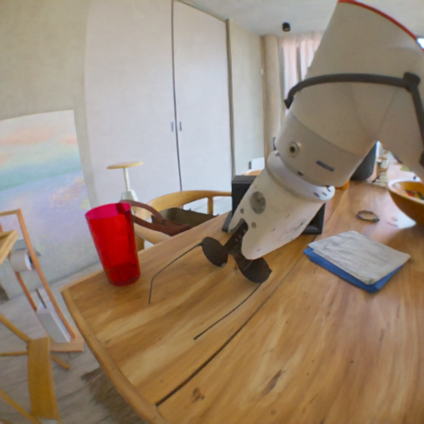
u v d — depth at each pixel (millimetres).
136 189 2210
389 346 172
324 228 491
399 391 111
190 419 132
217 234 494
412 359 141
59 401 522
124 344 213
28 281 1223
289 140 165
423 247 349
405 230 435
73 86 1431
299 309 261
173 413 137
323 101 131
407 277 277
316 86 132
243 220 232
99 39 1511
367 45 94
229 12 2466
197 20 2305
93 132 1735
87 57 1490
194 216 832
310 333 220
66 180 1483
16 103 1093
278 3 2149
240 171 3512
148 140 2212
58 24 1112
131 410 594
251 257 231
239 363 193
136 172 2174
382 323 208
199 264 380
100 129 1781
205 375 180
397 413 85
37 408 285
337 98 123
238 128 3280
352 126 128
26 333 851
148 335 229
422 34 1710
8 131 1076
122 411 576
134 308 274
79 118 1549
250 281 328
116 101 1836
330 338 208
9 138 1091
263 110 3762
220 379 175
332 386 149
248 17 2619
